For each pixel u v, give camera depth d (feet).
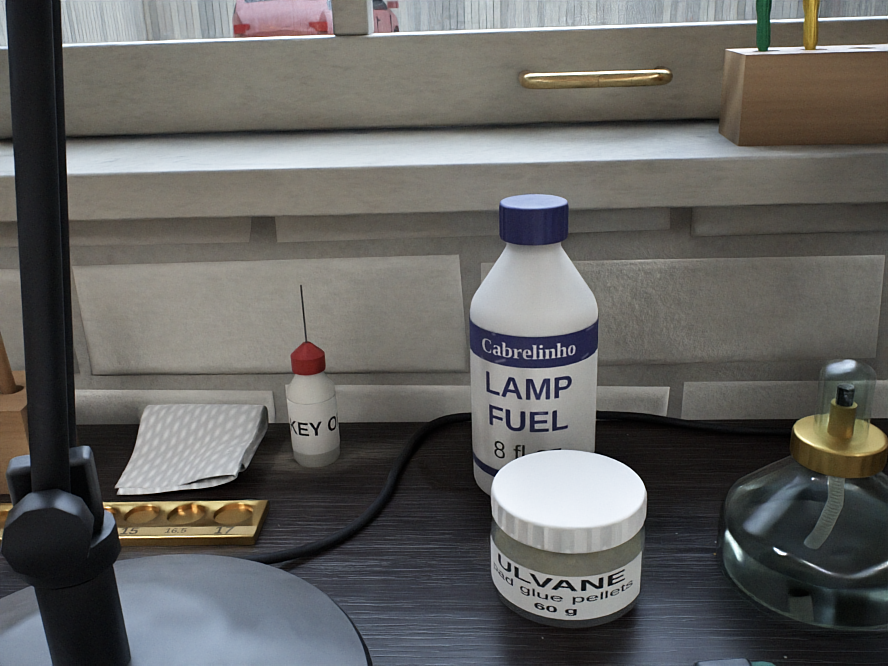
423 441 1.551
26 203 0.680
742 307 1.564
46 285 0.704
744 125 1.475
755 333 1.580
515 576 1.089
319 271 1.574
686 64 1.726
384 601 1.140
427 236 1.549
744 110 1.466
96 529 0.823
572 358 1.255
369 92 1.775
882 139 1.464
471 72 1.751
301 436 1.455
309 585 1.086
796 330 1.575
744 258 1.536
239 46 1.756
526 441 1.289
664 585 1.152
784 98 1.454
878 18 1.683
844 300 1.551
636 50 1.721
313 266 1.571
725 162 1.403
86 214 1.486
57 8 0.711
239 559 1.142
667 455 1.474
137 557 1.251
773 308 1.562
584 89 1.752
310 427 1.446
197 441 1.502
